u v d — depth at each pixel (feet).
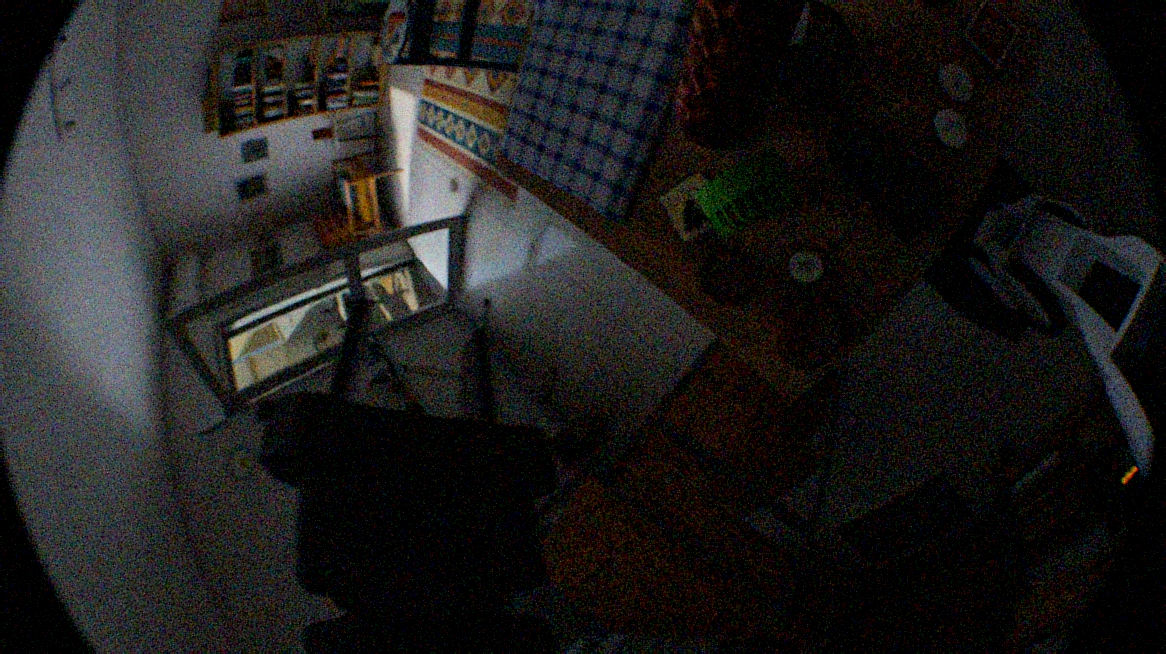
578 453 6.779
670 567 1.535
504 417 7.346
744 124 0.640
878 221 0.970
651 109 1.412
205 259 6.667
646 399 5.717
